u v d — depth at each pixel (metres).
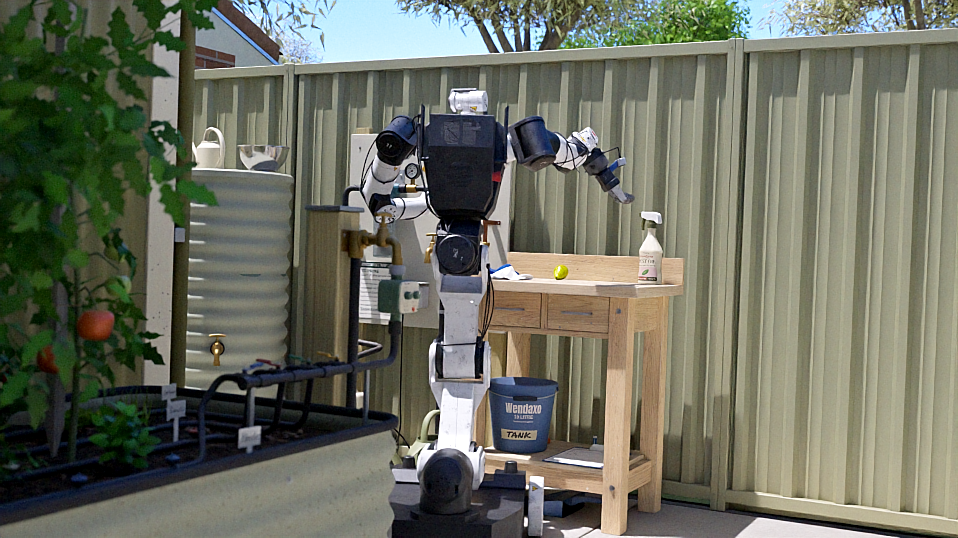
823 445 4.049
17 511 1.489
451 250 3.309
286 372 2.233
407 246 4.766
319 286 2.606
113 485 1.646
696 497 4.236
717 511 4.234
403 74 4.876
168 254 3.058
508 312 3.976
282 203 4.760
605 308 3.805
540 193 4.572
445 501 3.202
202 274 4.548
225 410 2.656
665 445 4.327
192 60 3.120
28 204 2.154
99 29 2.830
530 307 3.936
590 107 4.467
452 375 3.596
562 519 3.975
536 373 4.582
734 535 3.835
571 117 4.502
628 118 4.396
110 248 2.120
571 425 4.510
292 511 2.049
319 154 5.087
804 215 4.063
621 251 4.408
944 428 3.860
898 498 3.906
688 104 4.284
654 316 4.076
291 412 2.563
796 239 4.070
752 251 4.155
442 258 3.310
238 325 4.592
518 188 4.591
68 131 1.656
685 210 4.289
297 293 5.114
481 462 3.391
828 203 4.042
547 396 4.042
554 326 3.893
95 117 1.808
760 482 4.156
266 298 4.664
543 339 4.567
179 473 1.766
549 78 4.551
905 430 3.906
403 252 4.776
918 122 3.885
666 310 4.137
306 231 5.122
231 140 5.326
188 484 1.810
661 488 4.300
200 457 2.048
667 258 4.163
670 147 4.314
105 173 1.575
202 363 4.559
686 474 4.262
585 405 4.482
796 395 4.074
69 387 2.784
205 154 4.698
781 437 4.119
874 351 3.968
